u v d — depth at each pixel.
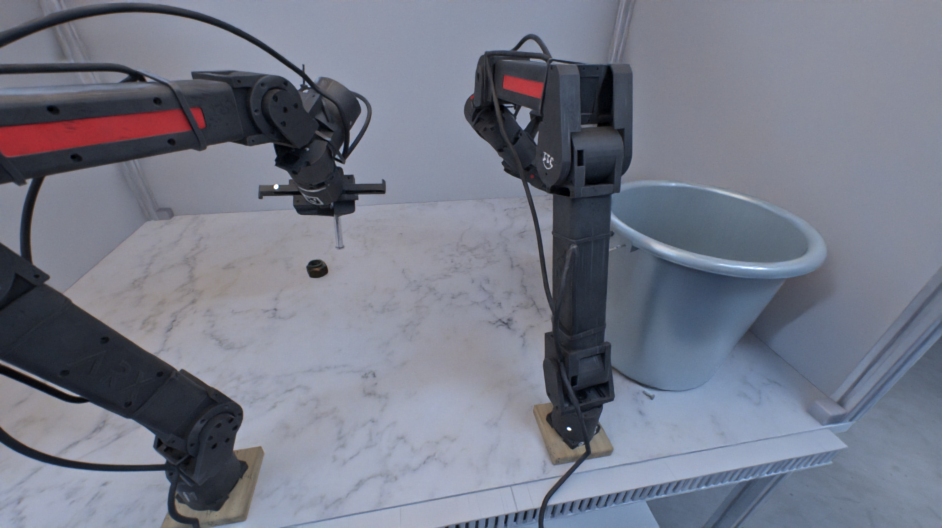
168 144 0.300
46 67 0.267
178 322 0.722
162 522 0.439
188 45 0.896
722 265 0.433
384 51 0.974
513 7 0.973
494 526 0.481
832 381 0.599
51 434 0.528
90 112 0.255
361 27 0.938
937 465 1.462
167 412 0.358
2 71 0.250
